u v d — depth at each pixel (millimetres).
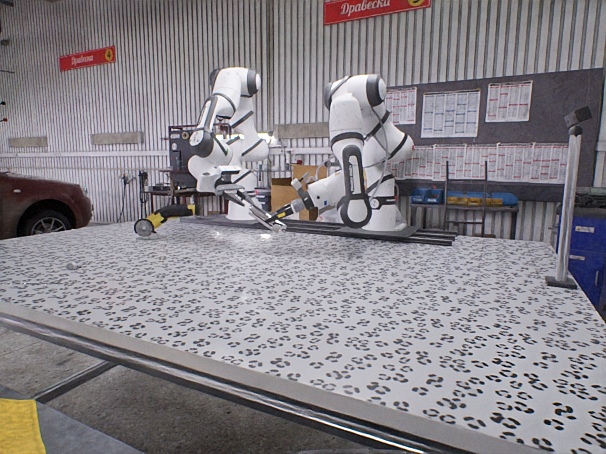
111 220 7658
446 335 660
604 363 568
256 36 5680
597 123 3913
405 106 4745
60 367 2249
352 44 5047
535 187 4227
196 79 6262
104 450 494
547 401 475
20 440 493
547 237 4302
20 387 2044
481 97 4359
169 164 6763
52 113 8098
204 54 6129
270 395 549
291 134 5512
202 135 1401
